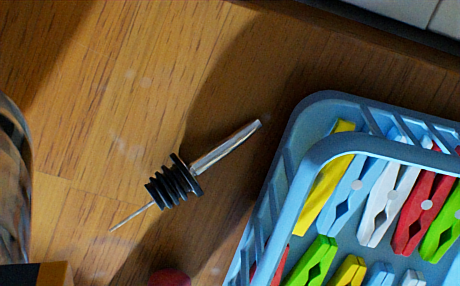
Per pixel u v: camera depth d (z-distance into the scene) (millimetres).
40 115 555
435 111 584
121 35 538
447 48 616
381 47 563
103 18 532
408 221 601
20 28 529
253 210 591
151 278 600
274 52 554
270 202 550
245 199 596
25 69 540
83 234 594
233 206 598
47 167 570
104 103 556
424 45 595
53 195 579
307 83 565
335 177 568
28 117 554
